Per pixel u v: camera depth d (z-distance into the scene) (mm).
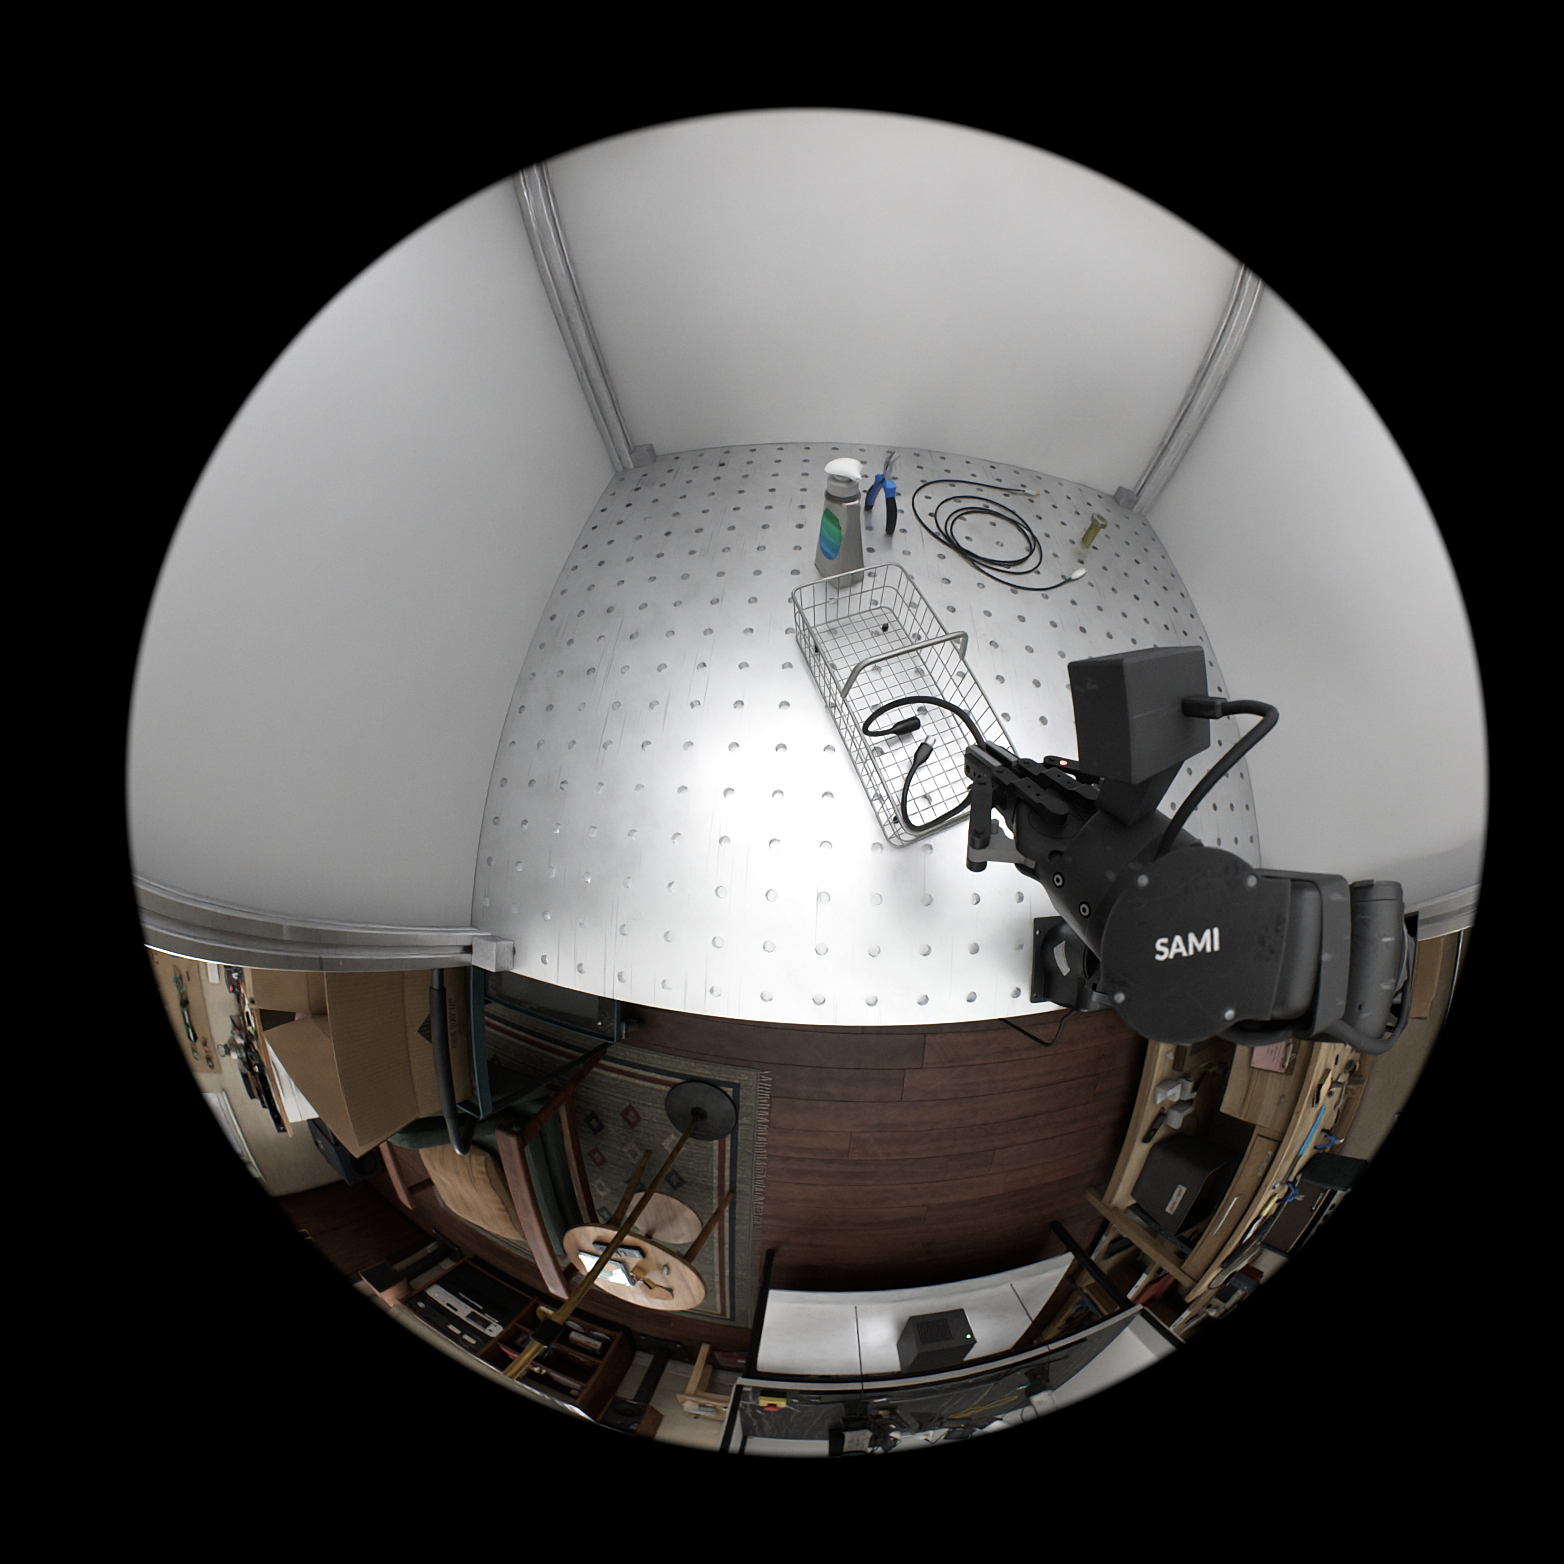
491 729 445
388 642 257
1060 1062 1075
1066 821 193
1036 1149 969
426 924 320
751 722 457
